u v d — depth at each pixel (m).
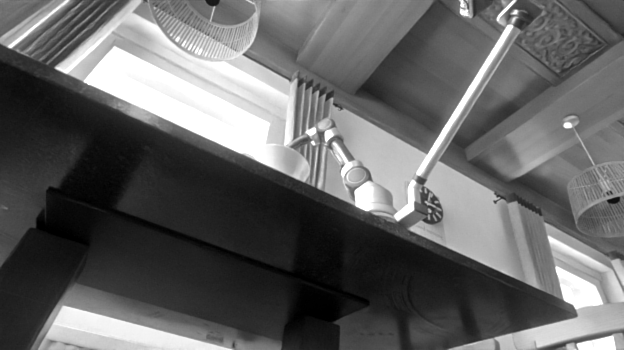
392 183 2.289
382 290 0.663
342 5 2.074
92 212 0.549
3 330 0.519
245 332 0.943
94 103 0.388
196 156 0.435
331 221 0.510
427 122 2.830
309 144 1.910
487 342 1.206
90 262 0.692
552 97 2.437
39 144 0.449
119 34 1.931
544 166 3.053
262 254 0.606
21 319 0.534
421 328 0.788
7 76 0.372
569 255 3.212
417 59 2.436
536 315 0.676
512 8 0.704
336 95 2.438
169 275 0.699
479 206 2.695
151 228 0.569
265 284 0.683
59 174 0.494
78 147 0.446
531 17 0.691
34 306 0.550
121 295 0.813
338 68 2.387
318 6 2.238
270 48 2.334
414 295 0.665
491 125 2.787
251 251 0.602
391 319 0.767
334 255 0.583
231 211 0.517
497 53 0.722
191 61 2.100
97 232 0.597
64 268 0.594
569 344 0.979
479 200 2.742
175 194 0.500
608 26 2.126
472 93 0.749
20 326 0.530
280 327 0.864
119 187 0.502
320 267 0.619
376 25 2.142
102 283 0.769
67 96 0.384
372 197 0.865
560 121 2.519
